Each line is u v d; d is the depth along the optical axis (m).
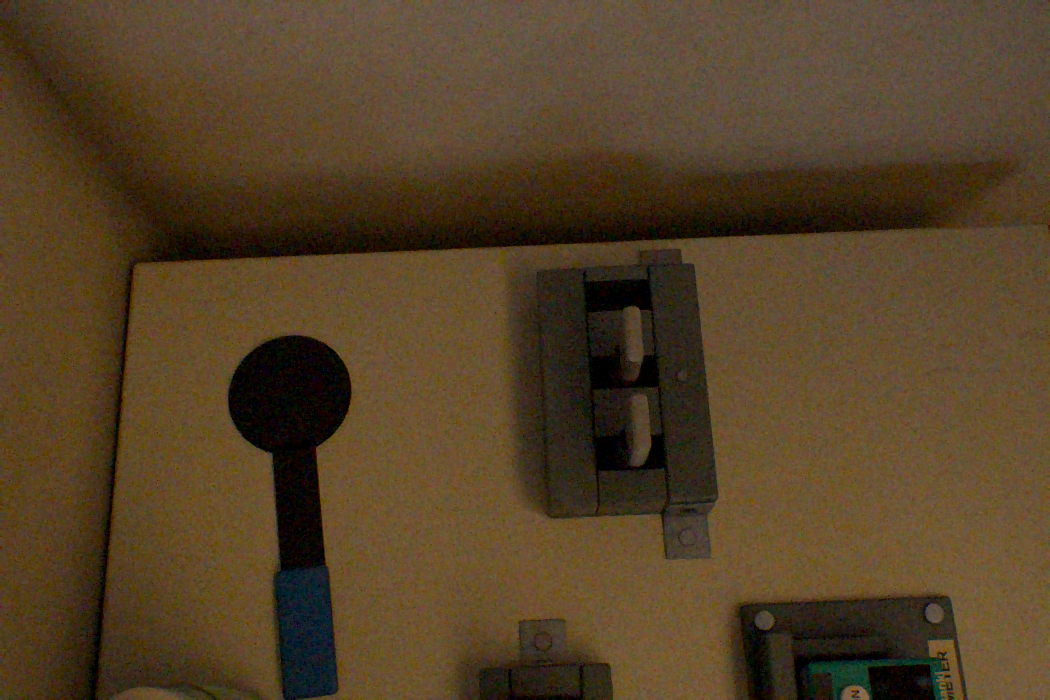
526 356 0.566
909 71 0.521
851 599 0.521
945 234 0.584
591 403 0.522
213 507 0.543
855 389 0.556
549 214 0.651
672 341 0.531
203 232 0.656
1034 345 0.562
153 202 0.618
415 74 0.508
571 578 0.527
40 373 0.477
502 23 0.474
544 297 0.541
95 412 0.537
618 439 0.495
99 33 0.470
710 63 0.508
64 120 0.515
